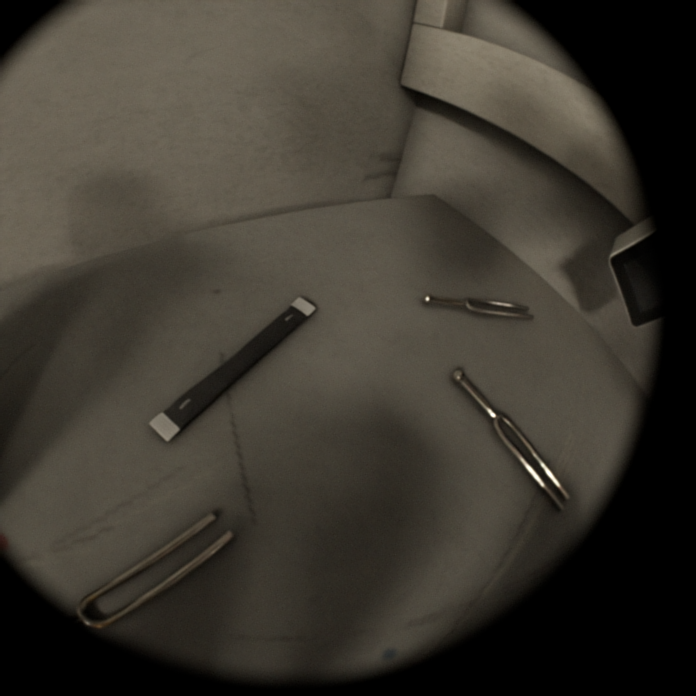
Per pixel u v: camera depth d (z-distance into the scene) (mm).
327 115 360
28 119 188
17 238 248
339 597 94
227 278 219
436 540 113
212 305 199
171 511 113
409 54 335
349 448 146
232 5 216
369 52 320
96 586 80
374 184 481
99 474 117
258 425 149
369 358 186
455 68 293
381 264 255
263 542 110
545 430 157
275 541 111
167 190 321
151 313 188
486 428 158
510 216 354
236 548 106
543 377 190
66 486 108
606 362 212
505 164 335
